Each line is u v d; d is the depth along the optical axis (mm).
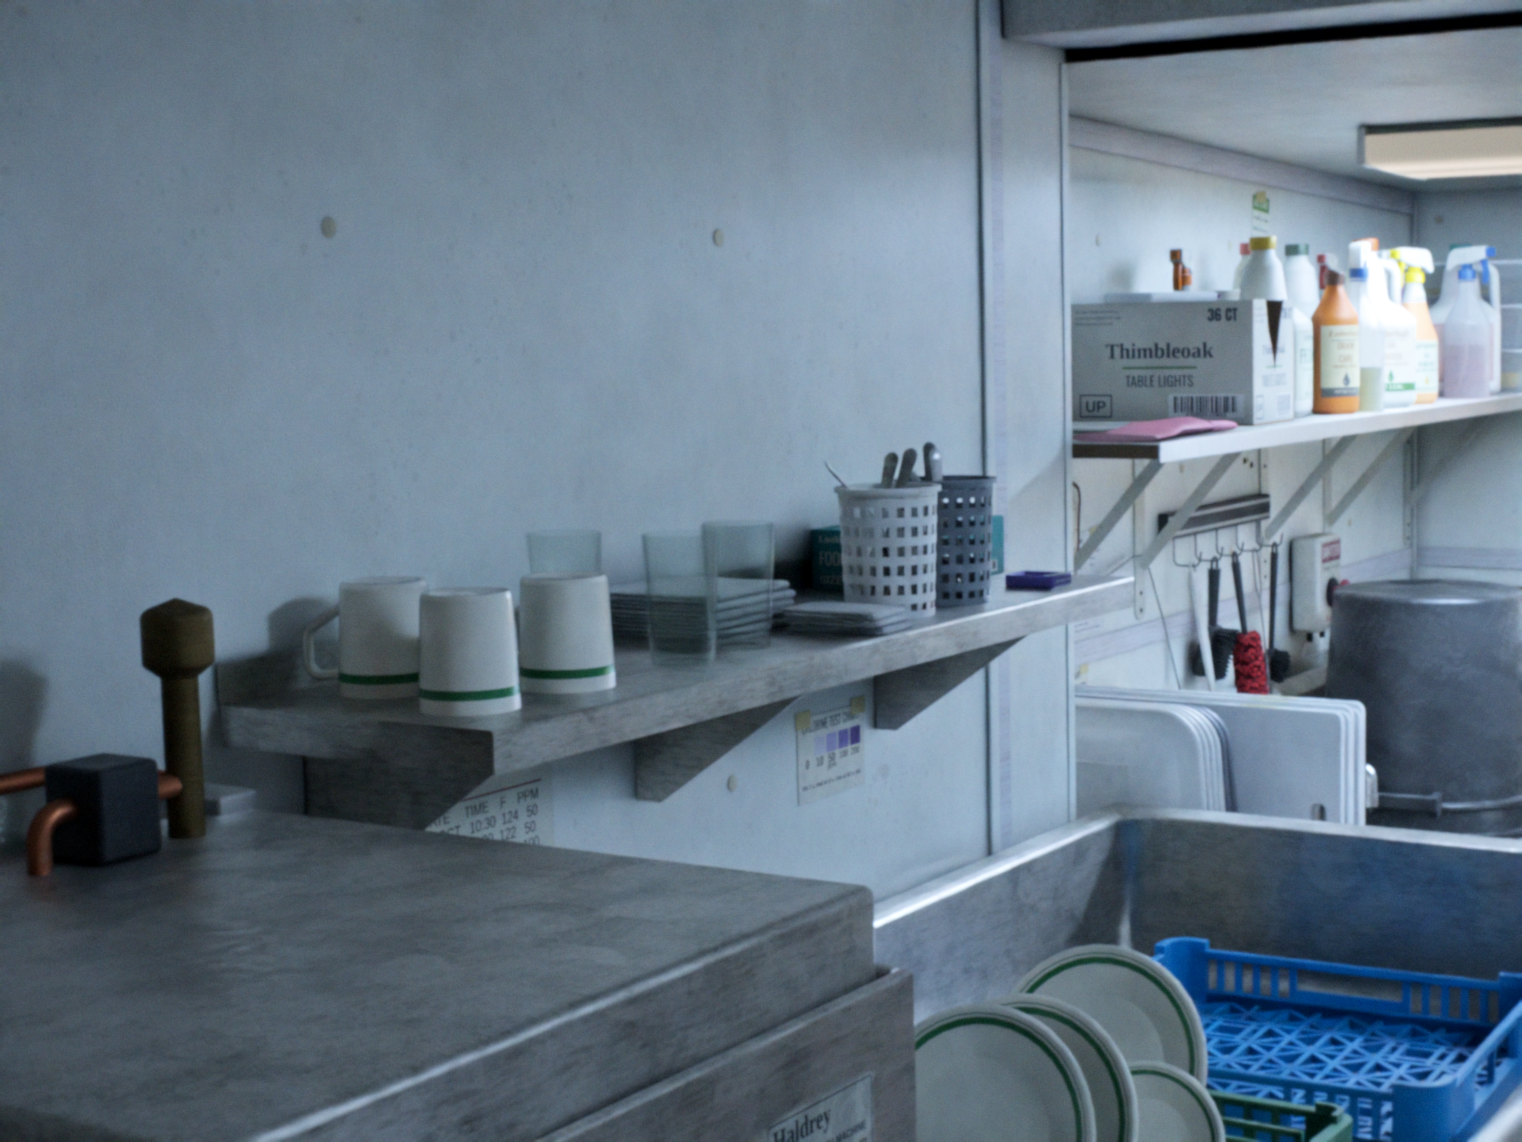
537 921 1532
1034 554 3295
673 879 1640
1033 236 3259
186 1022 1323
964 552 2595
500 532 2339
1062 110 3314
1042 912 3243
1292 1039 3047
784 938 1518
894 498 2480
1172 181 4272
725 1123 1438
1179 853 3410
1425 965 3229
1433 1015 3083
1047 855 3249
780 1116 1489
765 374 2720
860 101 2871
